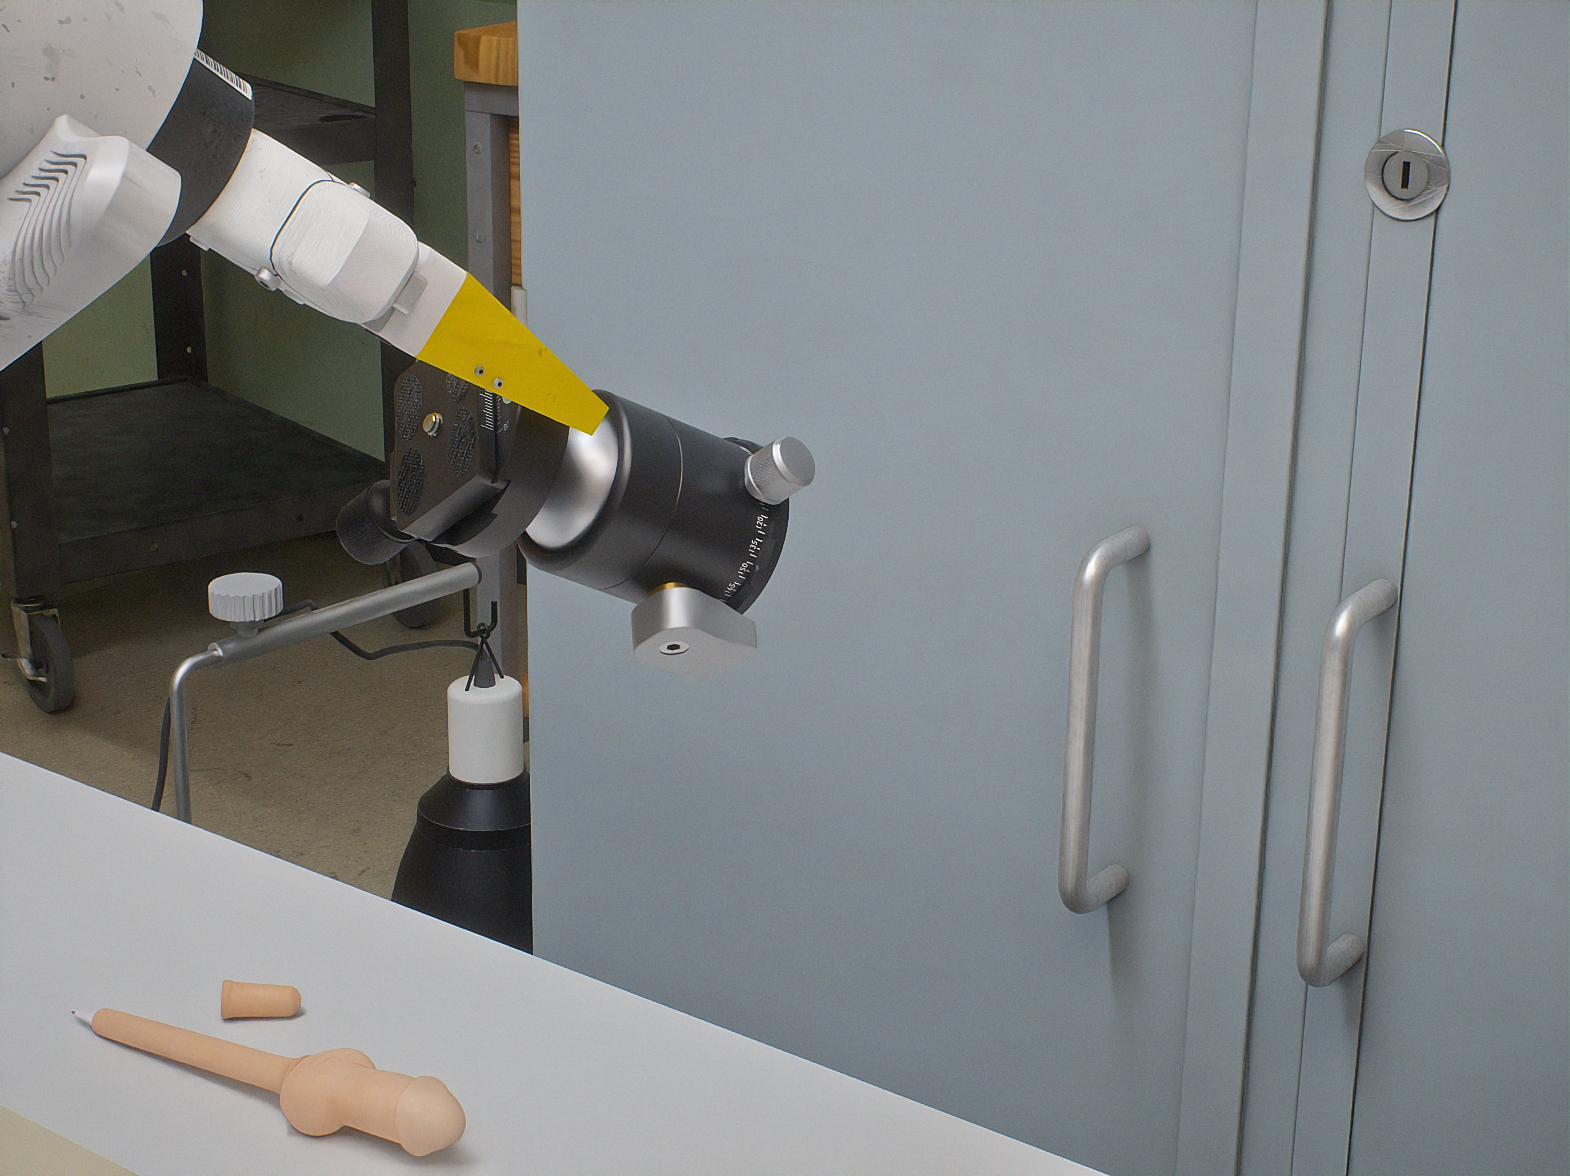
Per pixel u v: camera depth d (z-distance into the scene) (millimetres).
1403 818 994
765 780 1172
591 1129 951
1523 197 908
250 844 2980
